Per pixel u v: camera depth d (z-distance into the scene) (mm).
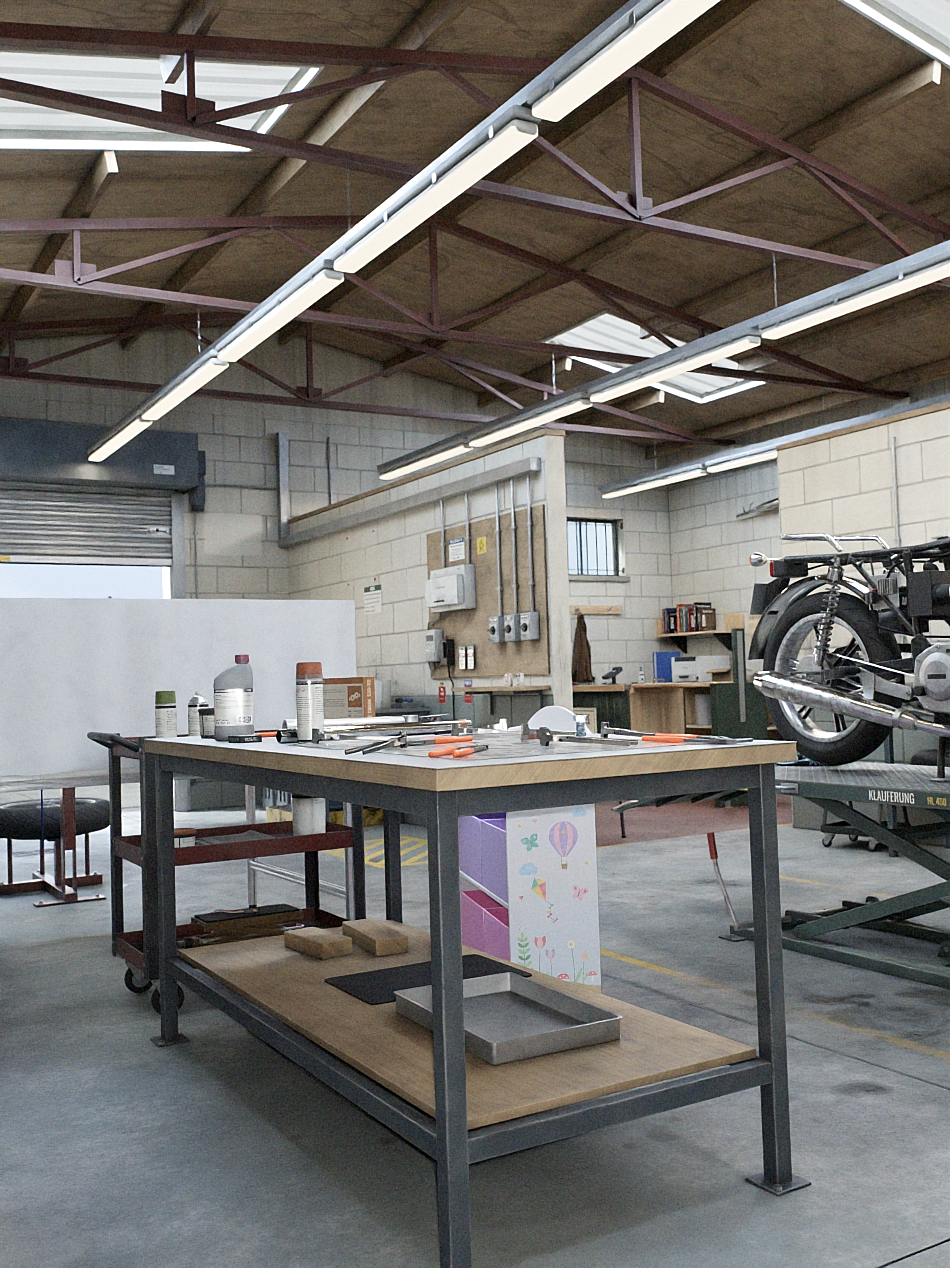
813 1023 3391
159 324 8899
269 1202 2331
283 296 5599
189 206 7141
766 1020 2343
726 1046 2382
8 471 8909
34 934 5000
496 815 4308
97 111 4554
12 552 9254
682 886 5633
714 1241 2113
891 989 3721
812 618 4510
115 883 4009
